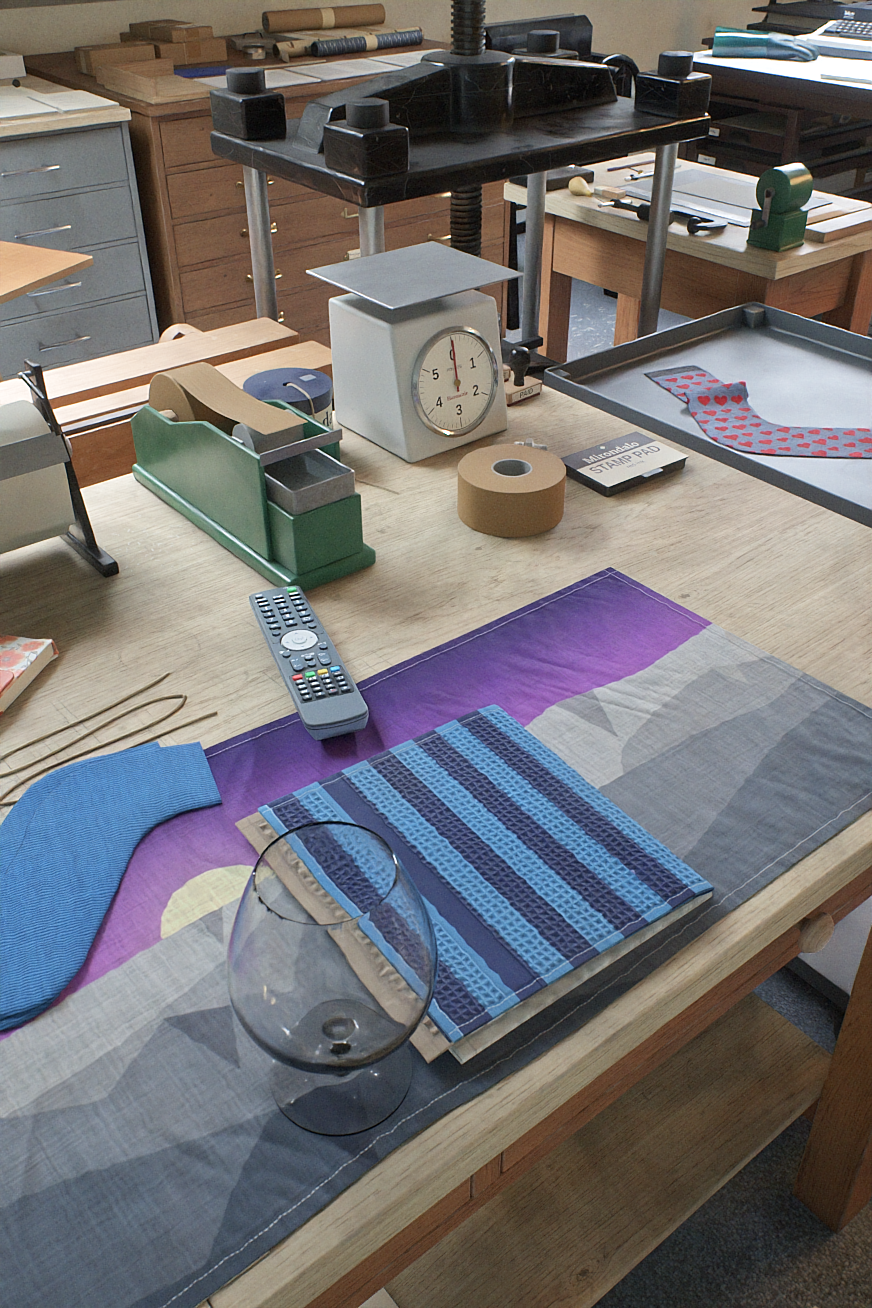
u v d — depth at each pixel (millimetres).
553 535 1173
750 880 786
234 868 795
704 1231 1492
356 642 1018
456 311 1283
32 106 2895
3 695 935
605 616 1050
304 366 1596
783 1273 1451
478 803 824
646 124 1796
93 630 1034
